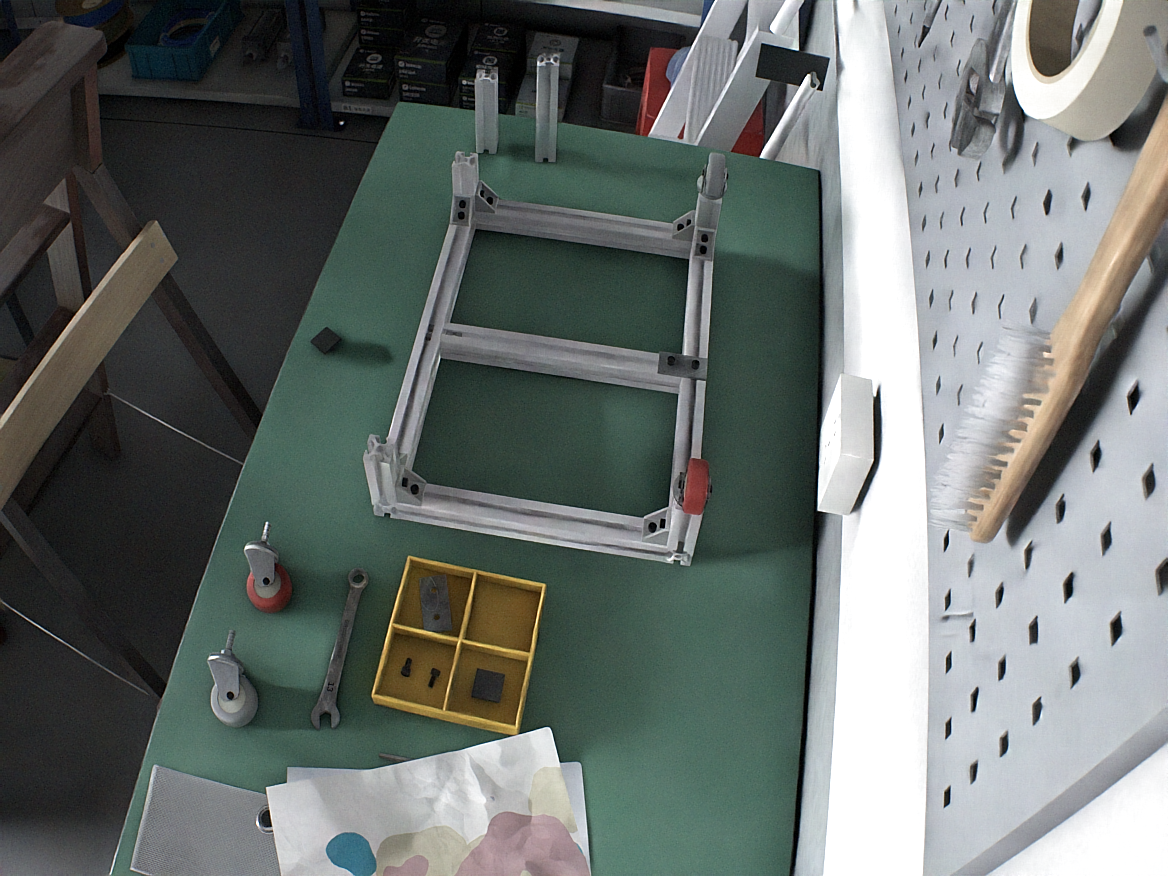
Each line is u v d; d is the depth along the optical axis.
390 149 1.442
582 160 1.444
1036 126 0.497
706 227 1.305
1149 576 0.318
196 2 2.896
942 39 0.723
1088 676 0.355
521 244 1.341
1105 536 0.400
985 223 0.581
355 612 1.027
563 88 2.670
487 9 2.885
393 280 1.294
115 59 2.801
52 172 1.180
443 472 1.135
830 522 1.055
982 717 0.465
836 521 1.024
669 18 2.316
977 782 0.452
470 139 1.460
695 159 1.460
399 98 2.670
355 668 0.997
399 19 2.655
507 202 1.342
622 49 2.801
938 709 0.537
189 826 0.884
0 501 1.136
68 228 1.392
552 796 0.934
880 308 0.954
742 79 1.420
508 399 1.197
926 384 0.679
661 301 1.296
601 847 0.909
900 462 0.798
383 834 0.896
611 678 1.008
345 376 1.204
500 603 1.045
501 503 1.081
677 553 1.069
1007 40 0.483
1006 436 0.429
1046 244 0.470
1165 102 0.288
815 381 1.237
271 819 0.881
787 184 1.442
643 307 1.289
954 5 0.691
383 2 2.660
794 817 0.933
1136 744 0.313
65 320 1.599
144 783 0.905
